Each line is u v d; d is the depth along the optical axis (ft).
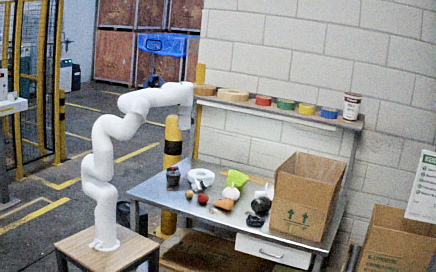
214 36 8.880
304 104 7.988
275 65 8.456
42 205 11.679
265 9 8.244
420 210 4.766
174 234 9.425
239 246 6.825
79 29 29.991
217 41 8.885
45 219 10.904
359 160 8.153
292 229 6.554
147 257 5.741
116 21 30.057
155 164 16.179
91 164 5.276
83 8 29.732
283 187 6.458
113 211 5.475
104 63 31.440
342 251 8.759
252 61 8.651
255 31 8.460
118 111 23.774
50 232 10.283
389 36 7.285
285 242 6.389
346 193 8.263
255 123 8.963
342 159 8.306
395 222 6.769
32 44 23.452
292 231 6.562
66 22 28.422
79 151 16.647
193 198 7.616
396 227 6.776
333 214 7.331
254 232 6.592
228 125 9.252
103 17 30.488
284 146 8.802
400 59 7.294
